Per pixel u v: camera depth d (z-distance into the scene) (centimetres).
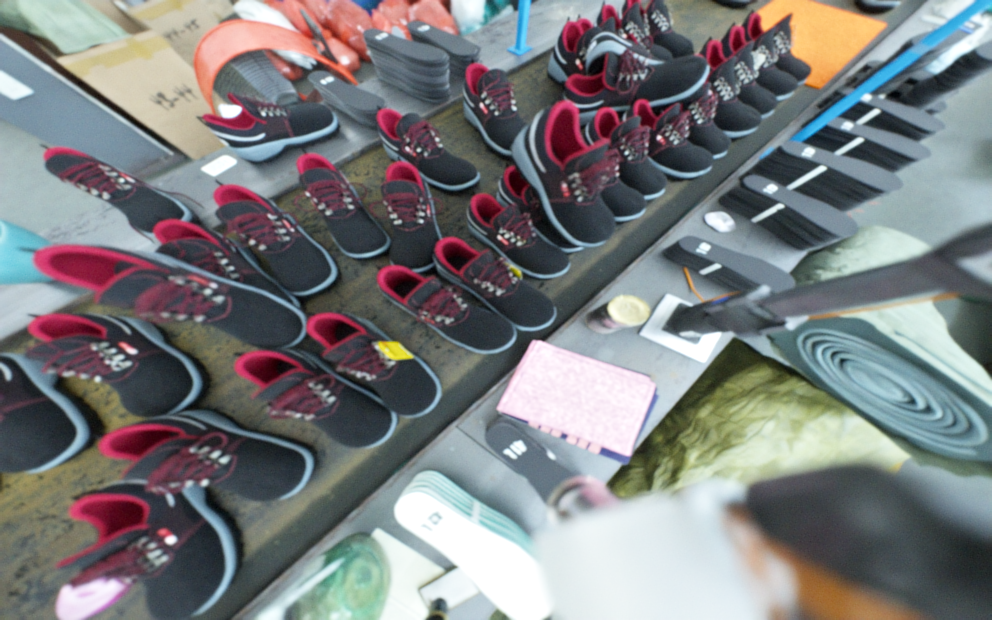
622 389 49.8
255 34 90.1
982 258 21.5
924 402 45.3
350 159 71.2
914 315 64.1
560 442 48.6
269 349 43.4
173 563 36.4
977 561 6.5
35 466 41.0
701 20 96.7
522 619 35.0
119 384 43.6
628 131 58.4
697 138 67.8
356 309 56.6
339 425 42.3
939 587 6.4
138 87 129.9
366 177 69.0
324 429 42.7
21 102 119.1
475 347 48.8
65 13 108.4
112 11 130.2
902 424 47.9
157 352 47.6
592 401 49.0
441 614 35.9
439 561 42.4
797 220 59.6
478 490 45.8
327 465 46.7
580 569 11.9
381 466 46.8
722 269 56.7
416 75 73.8
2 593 40.2
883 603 6.5
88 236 61.6
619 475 67.6
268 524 43.7
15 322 54.4
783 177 64.8
